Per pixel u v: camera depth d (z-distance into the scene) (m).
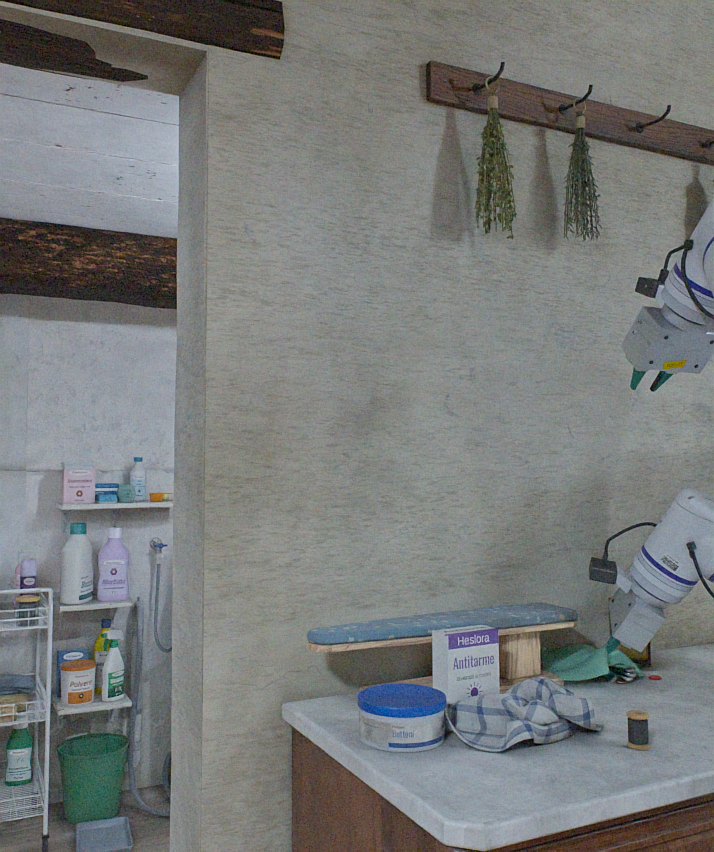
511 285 1.536
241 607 1.271
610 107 1.651
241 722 1.260
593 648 1.506
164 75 1.387
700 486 1.723
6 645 3.049
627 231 1.674
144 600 3.278
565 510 1.562
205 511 1.256
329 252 1.376
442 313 1.466
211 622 1.248
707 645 1.653
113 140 1.790
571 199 1.543
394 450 1.407
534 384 1.547
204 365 1.272
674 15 1.776
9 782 2.914
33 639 3.091
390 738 1.049
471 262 1.500
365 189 1.414
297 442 1.330
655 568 1.316
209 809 1.232
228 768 1.248
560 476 1.562
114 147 1.830
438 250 1.471
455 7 1.521
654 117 1.704
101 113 1.651
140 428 3.343
